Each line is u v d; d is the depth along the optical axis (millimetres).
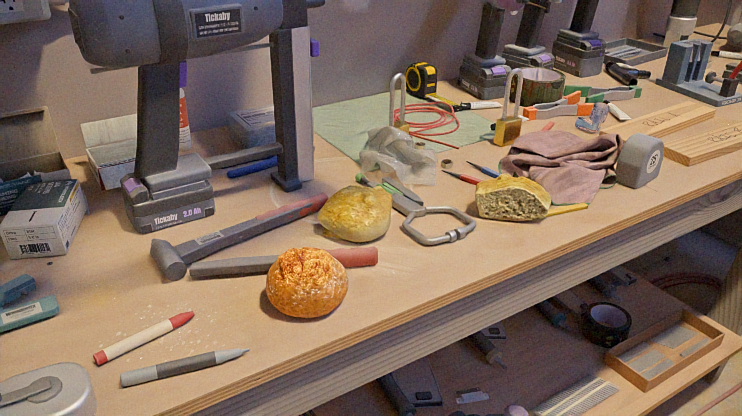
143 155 857
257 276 804
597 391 1437
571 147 1066
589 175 1010
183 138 1116
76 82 1055
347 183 1030
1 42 970
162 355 678
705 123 1281
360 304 758
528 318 1674
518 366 1518
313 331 715
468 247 870
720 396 1679
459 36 1471
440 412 1391
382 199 888
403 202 950
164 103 840
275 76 932
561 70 1576
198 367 655
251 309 747
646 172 1021
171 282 791
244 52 1196
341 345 713
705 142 1150
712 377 1725
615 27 1770
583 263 957
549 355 1553
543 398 1431
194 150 1133
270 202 972
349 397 1425
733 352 1574
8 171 970
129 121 1065
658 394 1446
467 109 1331
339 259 809
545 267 902
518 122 1155
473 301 840
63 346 688
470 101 1373
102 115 1101
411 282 798
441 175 1060
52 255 833
